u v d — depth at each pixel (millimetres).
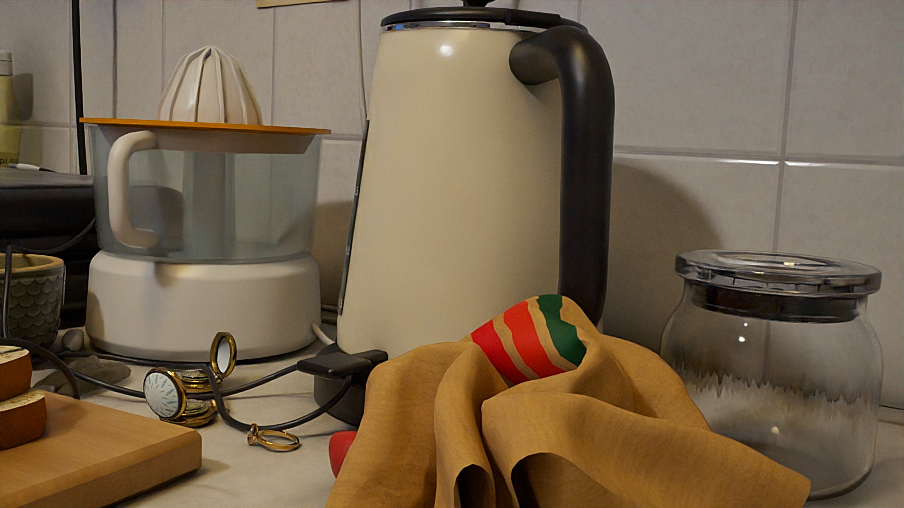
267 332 593
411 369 331
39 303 545
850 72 555
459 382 296
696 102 608
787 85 576
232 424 460
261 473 402
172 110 605
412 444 325
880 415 540
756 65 585
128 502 364
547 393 278
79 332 606
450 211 457
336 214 786
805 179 574
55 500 331
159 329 571
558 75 411
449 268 457
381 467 316
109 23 932
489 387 316
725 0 593
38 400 375
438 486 293
